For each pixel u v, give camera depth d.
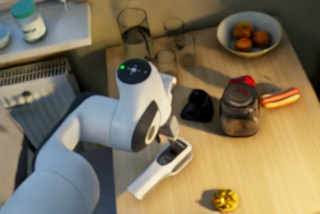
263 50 1.561
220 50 1.602
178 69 1.570
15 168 1.431
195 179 1.277
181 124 1.412
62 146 0.755
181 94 1.493
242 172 1.270
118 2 1.568
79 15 1.498
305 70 1.953
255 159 1.292
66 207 0.634
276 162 1.276
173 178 1.290
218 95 1.467
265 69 1.513
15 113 1.729
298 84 1.450
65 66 1.648
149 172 1.243
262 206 1.195
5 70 1.682
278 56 1.544
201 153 1.331
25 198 0.616
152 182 1.233
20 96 1.672
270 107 1.380
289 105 1.400
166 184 1.280
